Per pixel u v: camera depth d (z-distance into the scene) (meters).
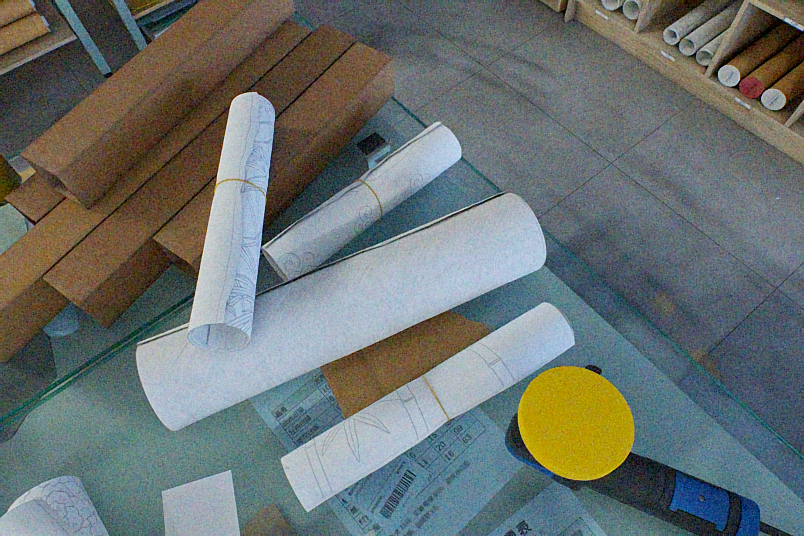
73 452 0.631
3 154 1.963
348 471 0.560
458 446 0.672
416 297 0.612
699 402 1.429
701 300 1.566
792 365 1.464
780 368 1.462
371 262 0.616
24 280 0.665
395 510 0.586
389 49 2.132
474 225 0.631
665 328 1.531
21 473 0.682
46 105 2.073
